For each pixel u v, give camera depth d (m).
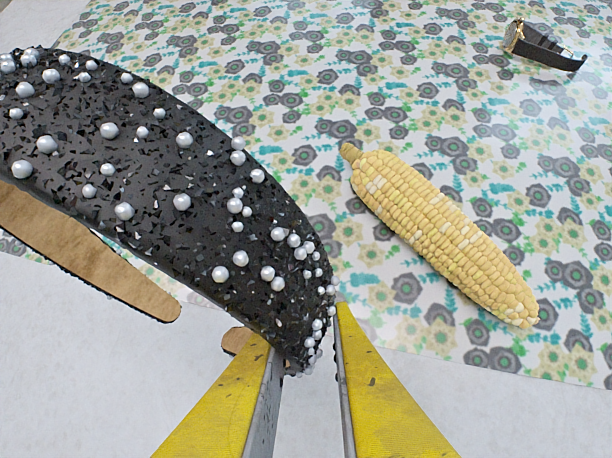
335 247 0.280
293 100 0.350
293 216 0.076
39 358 0.254
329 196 0.300
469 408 0.226
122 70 0.065
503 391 0.229
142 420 0.233
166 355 0.251
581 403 0.221
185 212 0.059
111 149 0.056
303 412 0.231
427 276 0.266
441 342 0.245
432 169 0.307
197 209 0.060
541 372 0.231
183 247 0.057
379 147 0.320
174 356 0.251
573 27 0.387
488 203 0.290
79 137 0.055
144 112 0.061
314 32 0.396
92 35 0.424
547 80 0.349
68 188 0.051
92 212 0.052
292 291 0.075
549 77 0.350
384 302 0.259
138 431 0.230
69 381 0.246
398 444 0.050
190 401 0.237
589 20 0.393
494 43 0.376
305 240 0.080
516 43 0.346
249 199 0.068
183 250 0.058
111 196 0.054
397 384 0.065
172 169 0.059
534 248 0.270
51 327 0.264
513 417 0.222
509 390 0.229
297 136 0.330
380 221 0.288
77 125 0.056
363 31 0.393
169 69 0.382
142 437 0.228
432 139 0.321
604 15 0.398
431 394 0.232
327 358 0.246
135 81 0.064
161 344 0.255
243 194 0.066
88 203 0.052
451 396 0.230
